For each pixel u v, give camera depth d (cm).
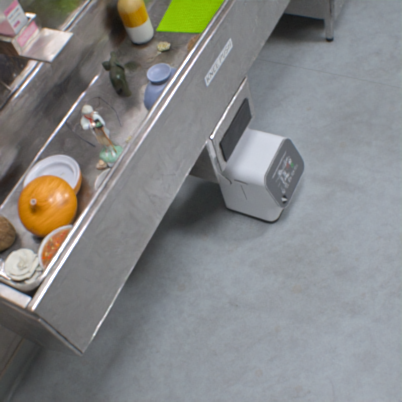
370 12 274.5
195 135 158.7
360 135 233.9
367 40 263.9
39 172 160.4
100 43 180.7
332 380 181.4
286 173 205.7
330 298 197.5
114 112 172.5
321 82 254.9
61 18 165.1
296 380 184.0
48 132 170.7
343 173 225.3
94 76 182.8
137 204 141.0
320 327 192.4
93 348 206.0
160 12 195.8
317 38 271.6
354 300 195.1
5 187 160.7
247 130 210.4
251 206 214.1
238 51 168.5
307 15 261.9
